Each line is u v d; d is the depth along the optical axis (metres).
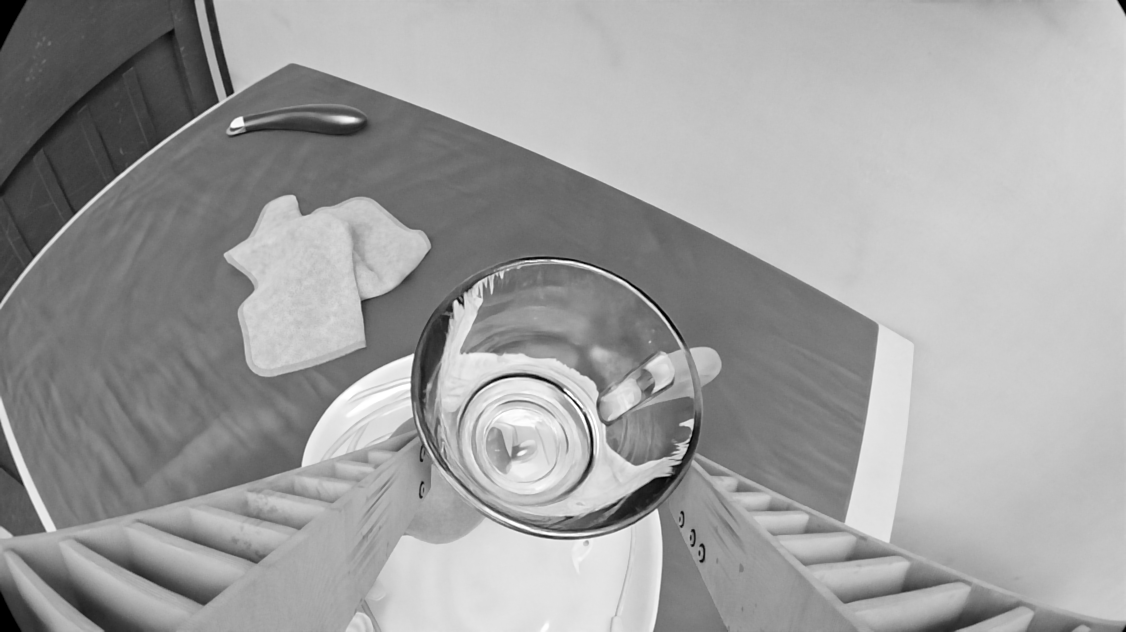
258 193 0.397
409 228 0.394
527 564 0.254
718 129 0.374
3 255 0.348
